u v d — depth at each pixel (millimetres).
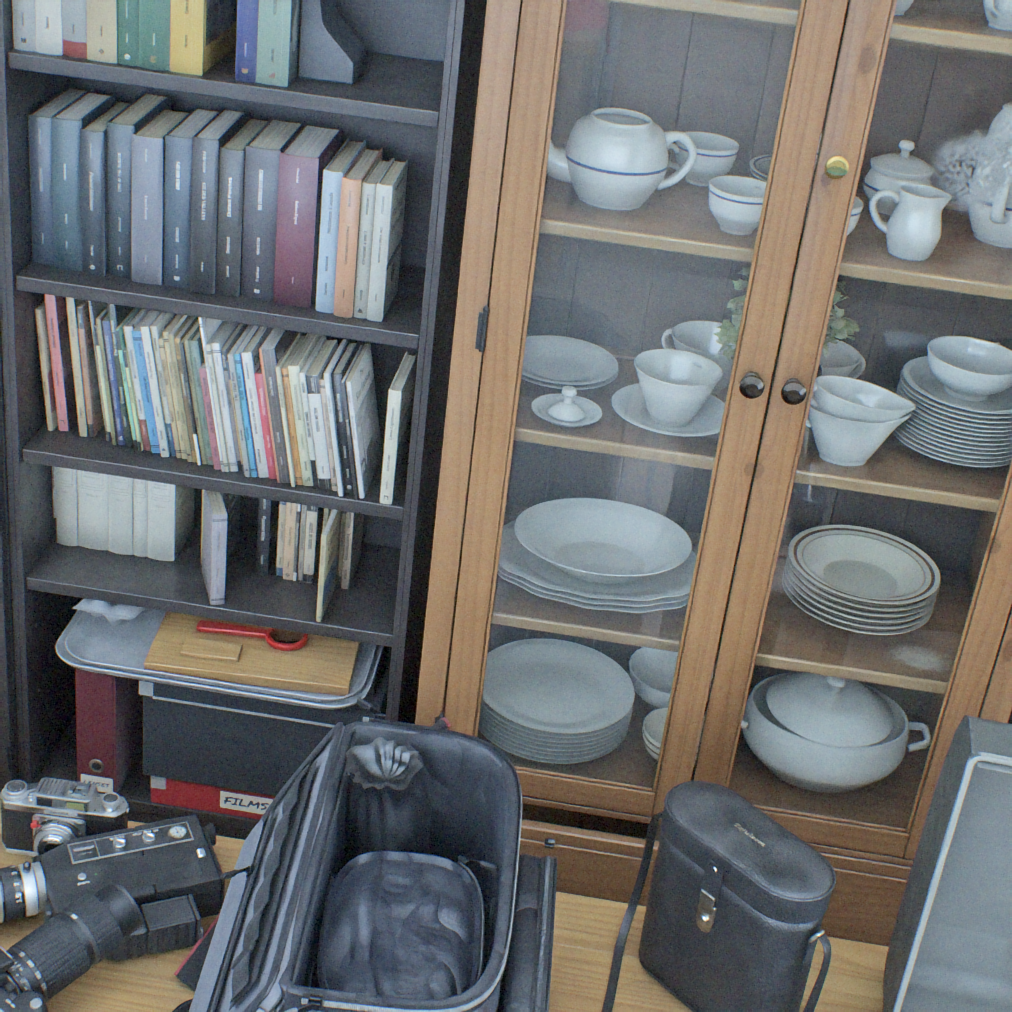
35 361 2468
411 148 2449
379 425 2658
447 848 1965
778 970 1801
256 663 2594
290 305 2341
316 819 1735
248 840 1924
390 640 2540
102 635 2651
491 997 1571
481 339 2166
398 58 2371
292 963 1561
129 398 2453
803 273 2079
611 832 2735
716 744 2425
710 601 2315
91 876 1916
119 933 1810
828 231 2050
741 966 1822
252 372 2384
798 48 1953
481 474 2266
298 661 2611
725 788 1902
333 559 2573
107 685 2652
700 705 2397
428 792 1930
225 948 1732
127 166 2293
